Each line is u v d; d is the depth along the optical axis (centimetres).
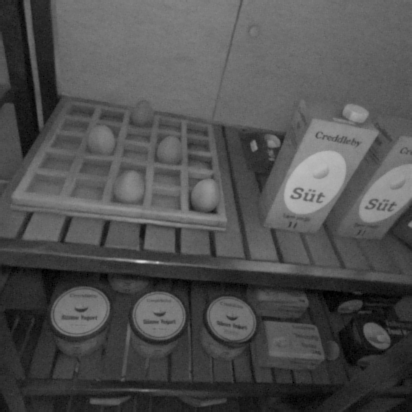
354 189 51.4
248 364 82.3
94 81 73.3
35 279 117.9
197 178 58.4
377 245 56.6
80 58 69.9
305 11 66.7
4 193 47.3
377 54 73.3
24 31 62.5
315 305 100.1
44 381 70.3
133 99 76.5
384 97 80.2
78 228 45.4
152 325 74.1
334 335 93.9
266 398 110.7
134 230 47.4
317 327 94.5
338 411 66.8
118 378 73.6
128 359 77.1
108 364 75.3
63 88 73.9
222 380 78.1
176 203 52.3
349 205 52.3
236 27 67.9
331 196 49.8
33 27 60.7
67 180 48.6
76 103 65.6
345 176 47.4
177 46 69.6
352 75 76.1
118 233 46.3
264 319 92.7
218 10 65.6
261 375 80.9
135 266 44.4
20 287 120.4
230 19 66.8
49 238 43.2
